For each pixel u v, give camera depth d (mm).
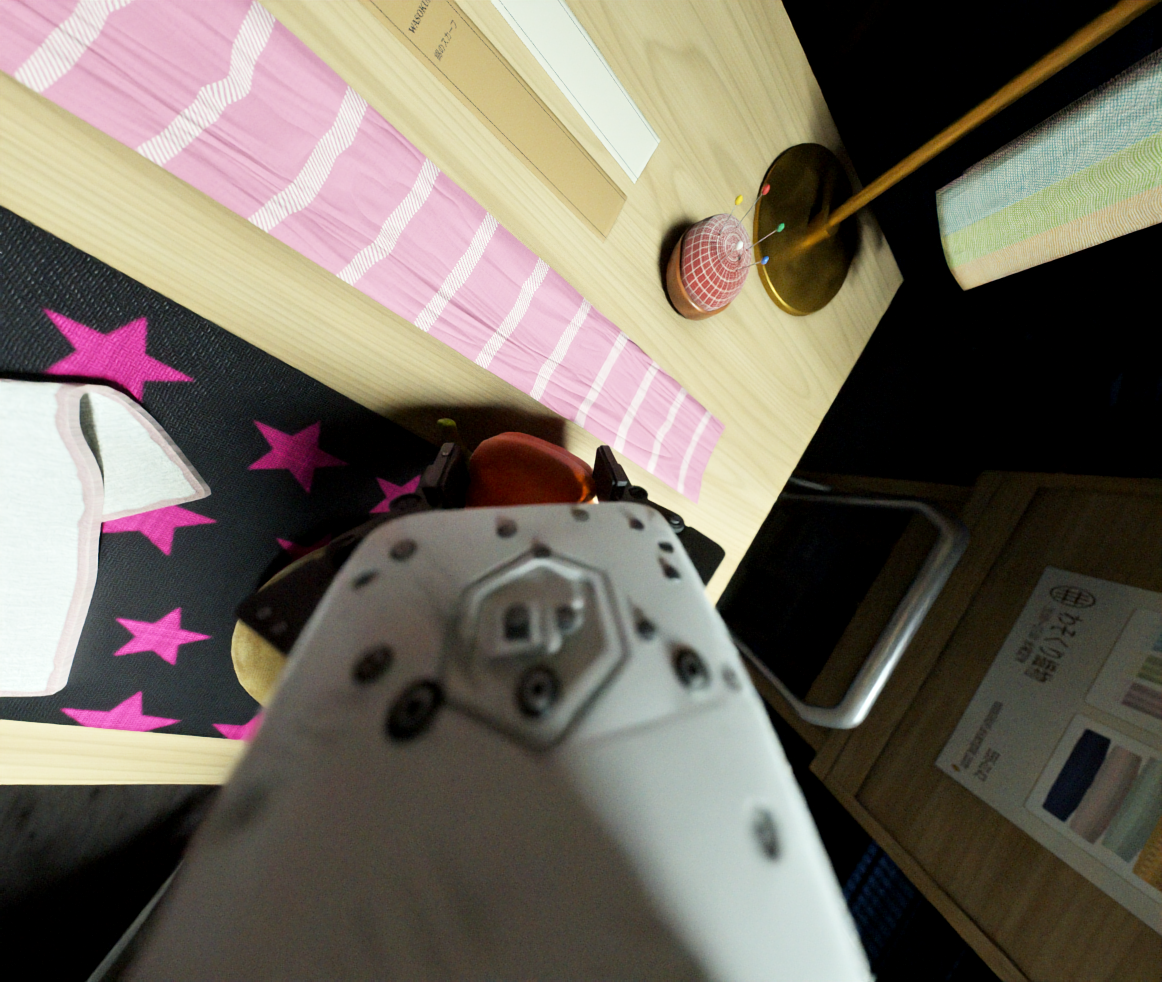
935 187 521
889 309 1369
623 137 171
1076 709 362
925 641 491
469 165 149
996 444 1795
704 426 239
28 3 95
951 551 330
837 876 1699
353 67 127
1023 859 347
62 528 122
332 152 128
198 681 155
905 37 1064
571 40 152
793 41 197
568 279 178
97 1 100
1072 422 1725
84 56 100
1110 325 1028
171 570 141
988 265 182
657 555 74
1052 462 1406
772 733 1878
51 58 98
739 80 189
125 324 120
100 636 137
